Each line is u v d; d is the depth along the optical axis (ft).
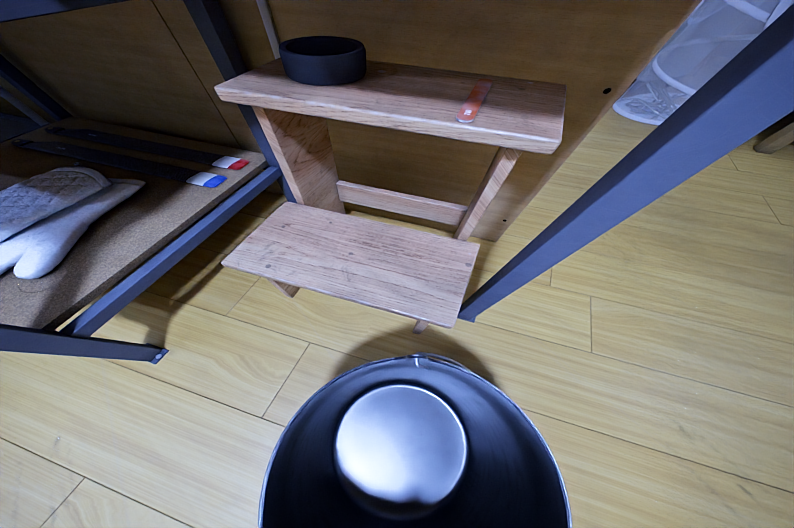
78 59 2.020
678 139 0.536
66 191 1.665
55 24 1.796
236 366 1.847
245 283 2.262
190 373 1.813
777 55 0.399
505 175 1.081
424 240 1.583
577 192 3.112
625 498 1.465
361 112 0.949
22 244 1.522
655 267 2.454
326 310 2.122
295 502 1.078
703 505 1.454
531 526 1.006
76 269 1.516
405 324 2.063
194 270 2.332
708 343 2.018
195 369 1.829
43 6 0.877
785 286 2.356
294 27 1.388
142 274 1.569
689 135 0.524
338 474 1.485
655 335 2.049
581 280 2.348
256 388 1.764
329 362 1.876
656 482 1.510
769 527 1.406
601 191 0.724
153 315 2.065
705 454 1.595
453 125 0.894
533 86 1.103
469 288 2.275
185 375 1.805
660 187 0.639
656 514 1.428
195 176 2.033
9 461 1.508
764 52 0.418
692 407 1.750
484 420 1.401
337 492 1.380
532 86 1.103
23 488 1.440
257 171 2.186
